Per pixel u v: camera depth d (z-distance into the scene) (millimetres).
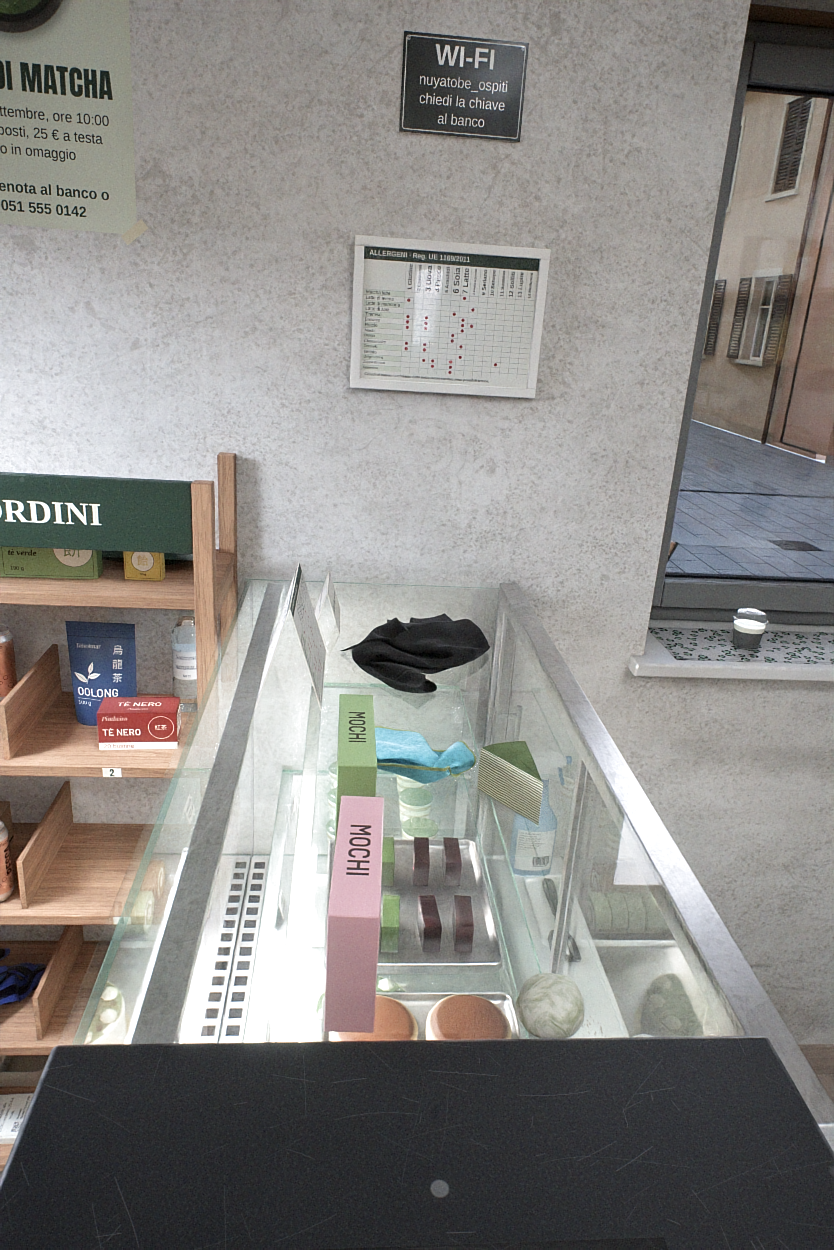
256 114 1369
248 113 1368
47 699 1594
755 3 1497
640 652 1751
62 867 1641
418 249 1434
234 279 1450
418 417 1553
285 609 1127
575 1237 338
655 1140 381
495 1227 340
